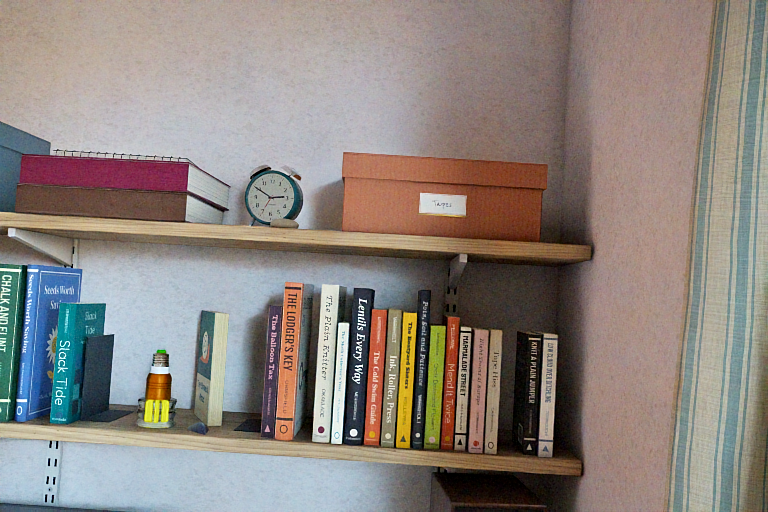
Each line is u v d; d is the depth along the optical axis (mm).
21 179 1128
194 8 1392
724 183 498
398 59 1376
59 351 1131
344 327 1109
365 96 1374
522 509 1085
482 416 1097
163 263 1367
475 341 1103
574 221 1239
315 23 1384
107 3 1398
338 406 1103
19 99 1392
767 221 476
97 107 1387
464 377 1112
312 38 1383
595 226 1101
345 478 1336
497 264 1349
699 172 518
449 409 1110
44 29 1398
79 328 1148
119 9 1397
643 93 910
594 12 1184
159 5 1395
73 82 1391
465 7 1378
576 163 1249
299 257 1361
